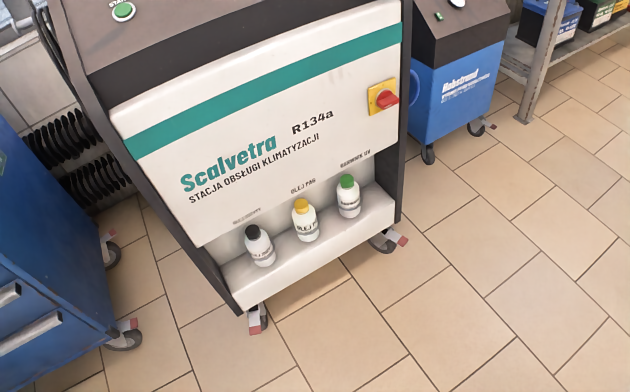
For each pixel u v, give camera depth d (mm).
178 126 515
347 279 1141
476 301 1037
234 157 609
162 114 490
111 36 442
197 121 527
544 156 1360
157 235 1344
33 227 749
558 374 864
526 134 1449
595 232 1116
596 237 1103
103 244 1183
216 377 987
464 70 1132
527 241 1136
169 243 1313
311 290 1132
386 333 1016
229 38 498
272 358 1008
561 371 867
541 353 909
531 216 1195
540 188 1264
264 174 672
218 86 510
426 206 1280
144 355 1046
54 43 530
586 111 1503
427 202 1291
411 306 1057
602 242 1088
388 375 940
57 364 858
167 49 462
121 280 1232
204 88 500
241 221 720
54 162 1106
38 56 973
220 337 1064
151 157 524
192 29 464
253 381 970
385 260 1166
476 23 1019
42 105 1072
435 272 1116
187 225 650
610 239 1089
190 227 657
